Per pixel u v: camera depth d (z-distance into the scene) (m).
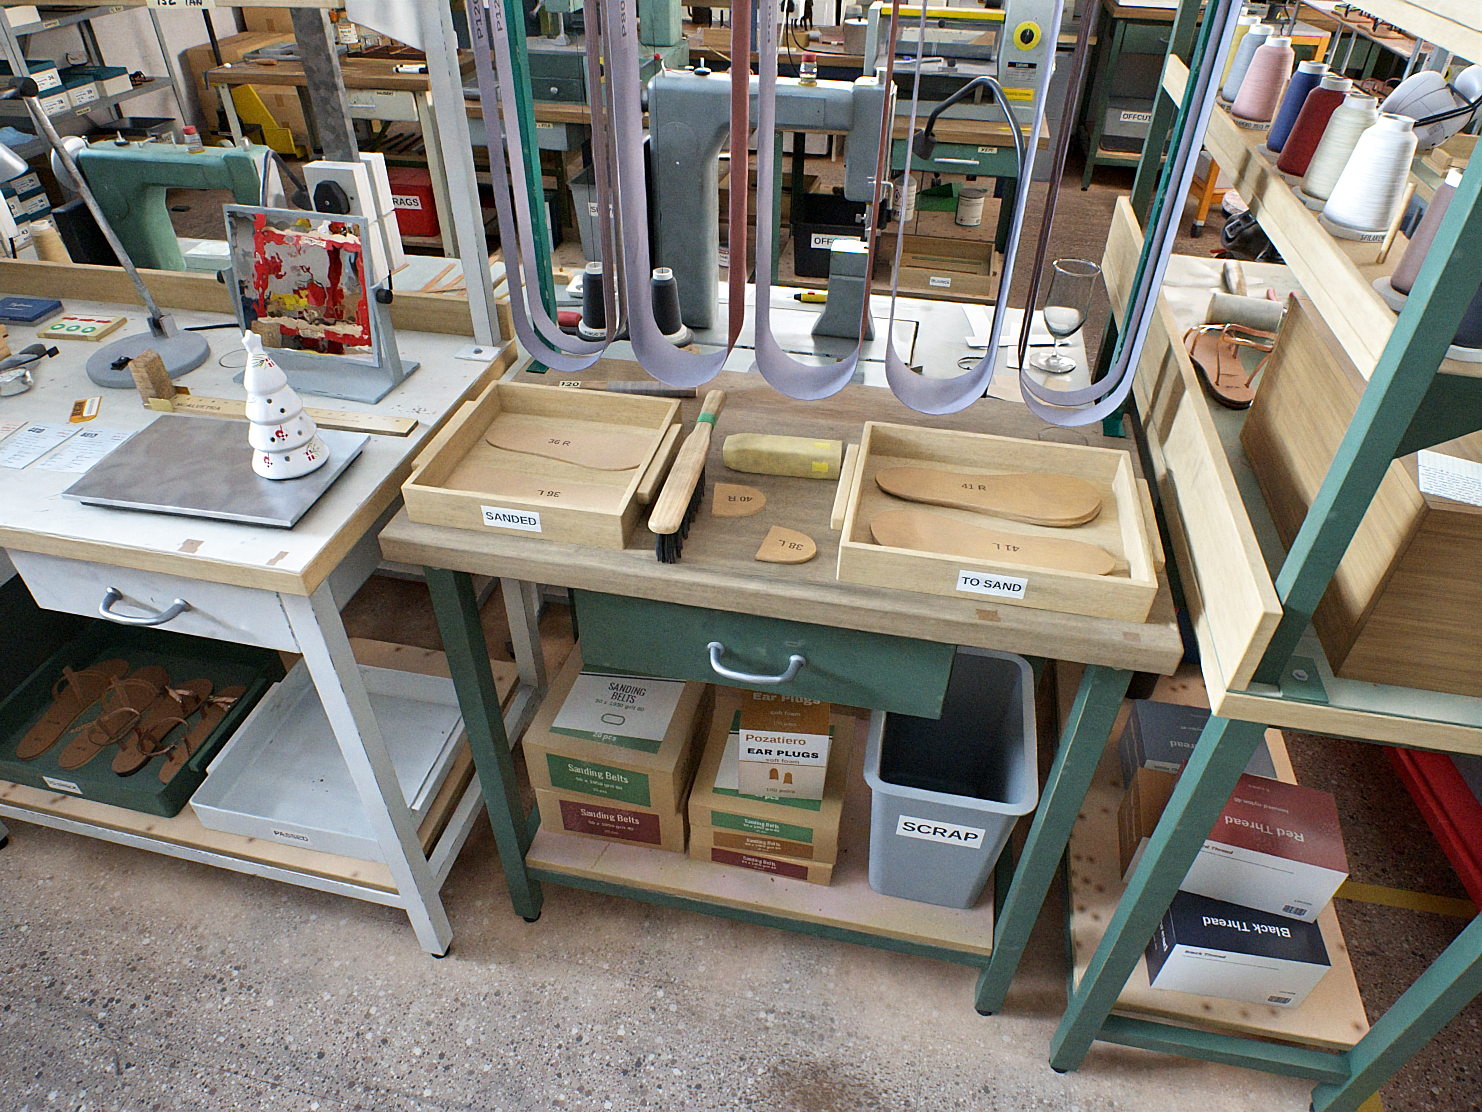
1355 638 0.856
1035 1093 1.432
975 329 1.813
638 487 1.088
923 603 0.998
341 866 1.512
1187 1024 1.515
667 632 1.130
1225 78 1.392
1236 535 0.900
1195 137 0.980
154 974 1.566
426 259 2.091
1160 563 0.988
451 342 1.440
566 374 1.401
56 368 1.373
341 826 1.568
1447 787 1.622
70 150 1.864
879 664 1.089
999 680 1.500
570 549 1.067
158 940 1.615
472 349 1.411
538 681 1.857
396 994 1.548
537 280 1.311
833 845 1.418
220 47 5.123
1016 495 1.125
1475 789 1.603
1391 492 0.826
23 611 1.893
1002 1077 1.451
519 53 1.169
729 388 1.370
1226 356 1.407
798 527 1.103
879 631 1.012
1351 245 0.906
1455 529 0.767
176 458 1.129
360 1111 1.403
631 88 1.094
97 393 1.312
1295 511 1.026
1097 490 1.135
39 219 4.070
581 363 1.297
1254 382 1.360
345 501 1.104
